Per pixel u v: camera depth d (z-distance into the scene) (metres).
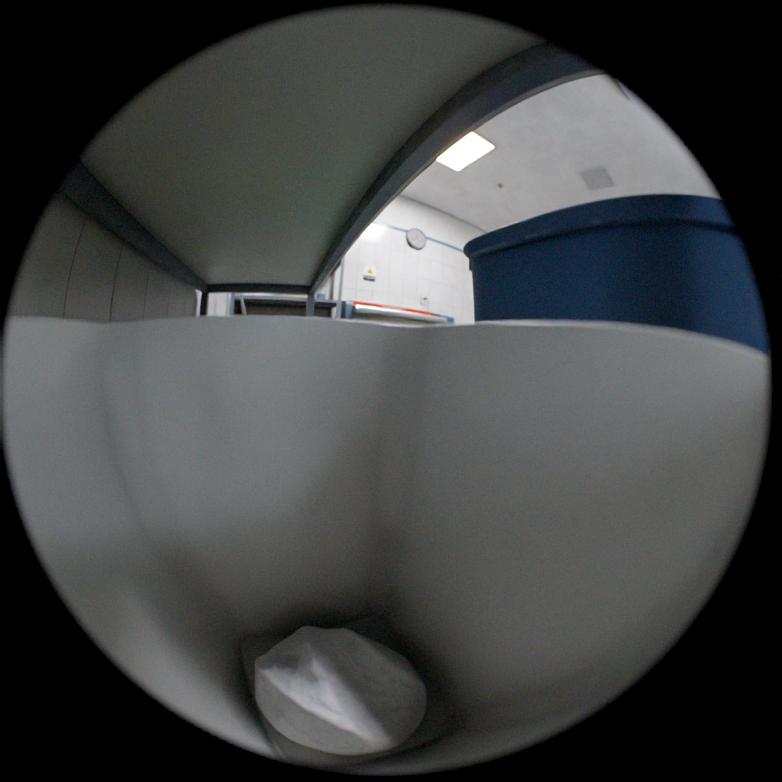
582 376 0.111
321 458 0.255
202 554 0.191
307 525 0.256
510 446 0.159
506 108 0.113
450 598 0.191
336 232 0.572
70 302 0.129
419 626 0.230
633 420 0.080
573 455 0.114
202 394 0.188
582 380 0.111
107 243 0.193
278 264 0.814
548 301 0.226
